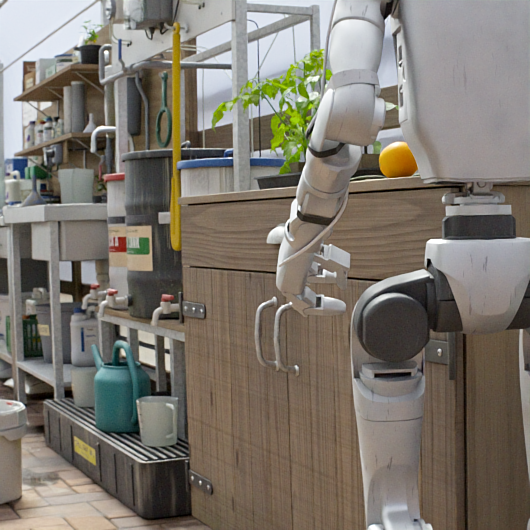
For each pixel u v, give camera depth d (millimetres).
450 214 1439
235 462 2463
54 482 3398
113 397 3353
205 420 2619
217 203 2681
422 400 1459
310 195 1418
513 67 1390
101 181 5053
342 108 1310
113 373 3375
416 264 1760
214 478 2584
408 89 1395
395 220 1813
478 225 1415
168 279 3453
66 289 6320
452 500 1689
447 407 1694
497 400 1709
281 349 2221
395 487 1469
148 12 3464
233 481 2478
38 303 5221
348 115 1311
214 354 2548
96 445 3358
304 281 1526
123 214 3863
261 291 2298
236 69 3082
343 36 1350
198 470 2678
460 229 1423
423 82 1382
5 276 6152
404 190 1898
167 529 2877
